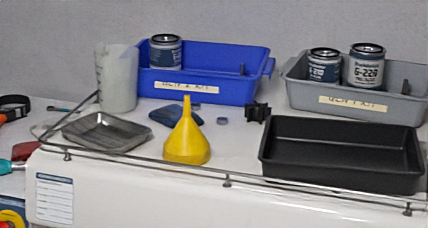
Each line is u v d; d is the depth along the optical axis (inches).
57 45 78.61
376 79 60.02
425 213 44.39
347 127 52.53
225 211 46.74
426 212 44.43
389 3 66.48
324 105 57.92
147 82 60.06
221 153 51.57
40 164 50.05
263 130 50.79
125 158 50.51
